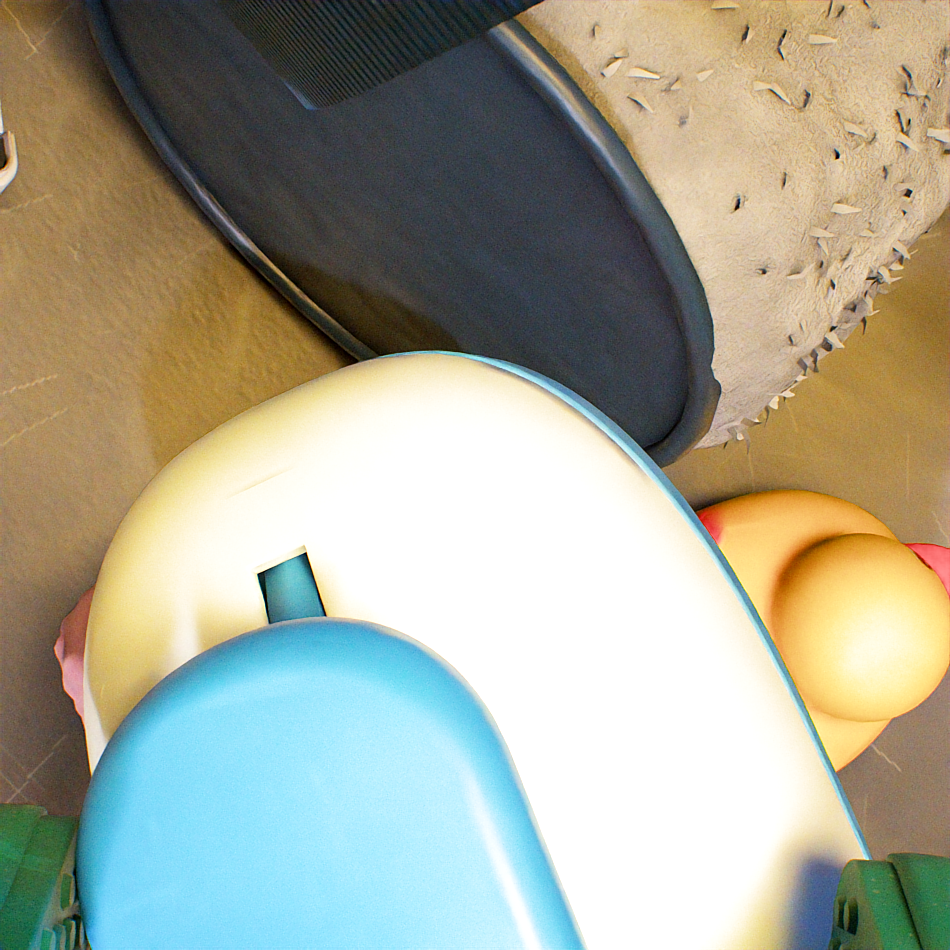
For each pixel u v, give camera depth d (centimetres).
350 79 15.1
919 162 44.5
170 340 55.6
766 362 44.4
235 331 56.3
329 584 19.6
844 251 44.4
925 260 65.3
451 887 16.7
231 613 19.9
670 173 40.9
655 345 44.9
